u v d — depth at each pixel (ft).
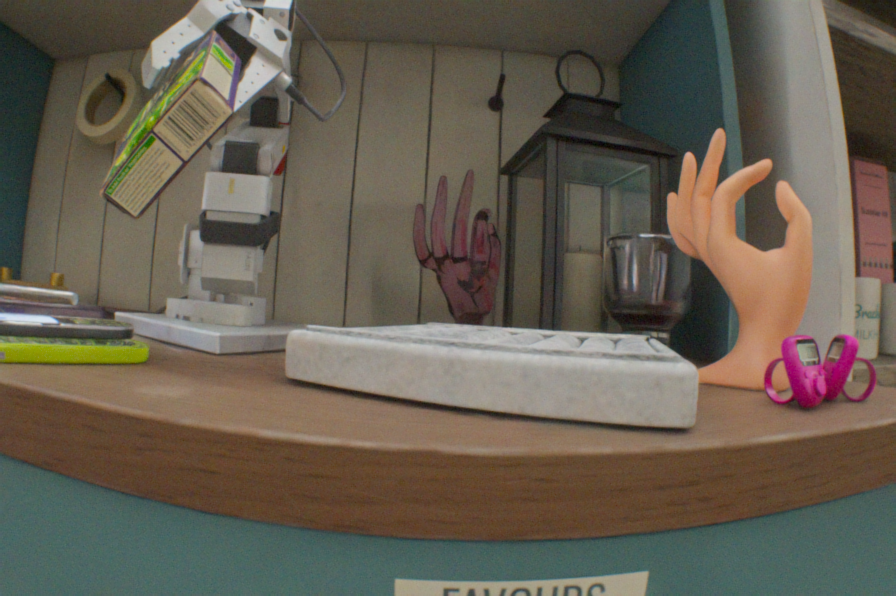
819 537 0.515
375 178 2.087
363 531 0.442
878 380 1.059
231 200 1.123
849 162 1.860
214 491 0.437
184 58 0.814
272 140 1.293
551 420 0.582
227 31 0.882
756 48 1.439
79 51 2.025
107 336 0.724
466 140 2.116
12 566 0.465
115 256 2.011
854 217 1.833
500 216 2.095
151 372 0.648
